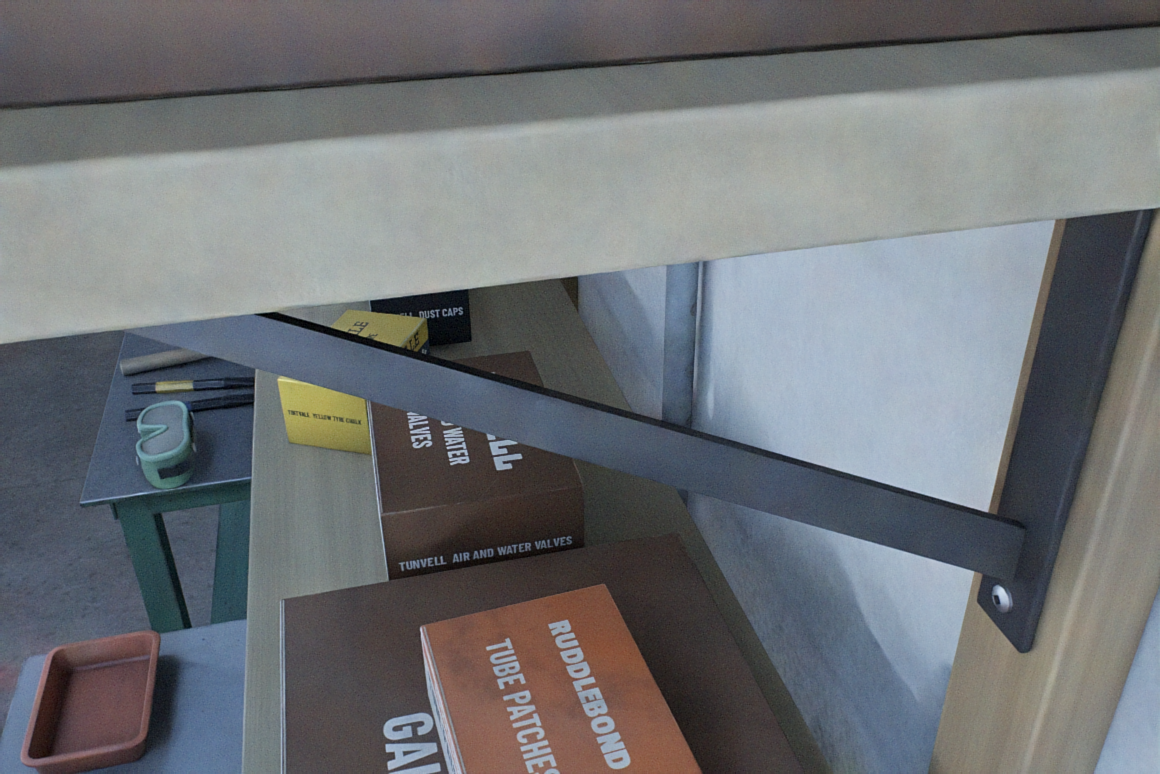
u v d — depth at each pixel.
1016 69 0.122
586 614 0.431
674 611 0.489
